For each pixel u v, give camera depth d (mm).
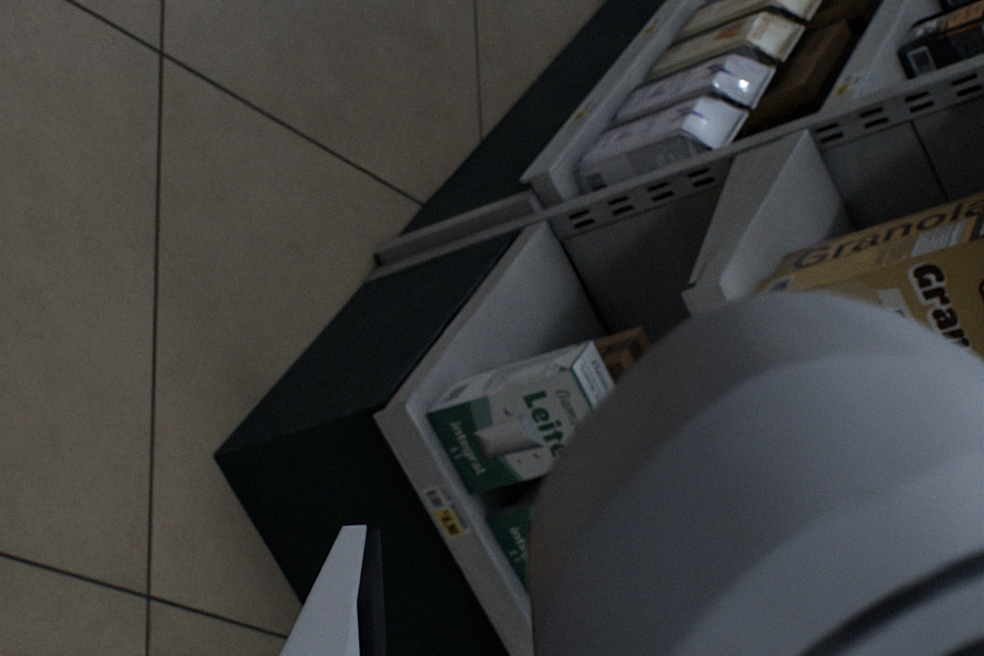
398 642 2130
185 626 1997
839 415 83
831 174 2125
